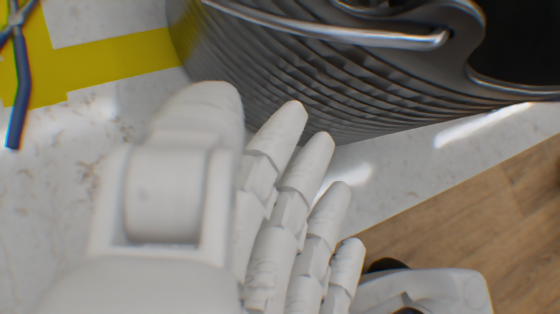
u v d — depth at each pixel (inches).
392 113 9.42
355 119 10.37
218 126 2.25
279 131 5.58
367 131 11.59
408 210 50.63
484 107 8.62
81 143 12.80
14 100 12.41
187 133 2.24
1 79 12.44
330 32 6.19
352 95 8.87
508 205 56.71
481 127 18.91
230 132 2.29
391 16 5.93
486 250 53.21
